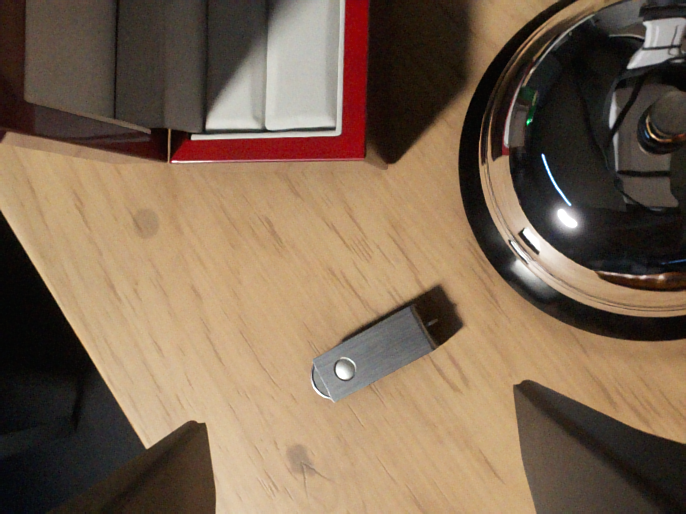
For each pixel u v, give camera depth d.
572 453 0.072
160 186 0.203
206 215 0.198
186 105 0.172
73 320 0.213
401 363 0.173
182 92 0.172
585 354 0.166
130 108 0.171
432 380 0.178
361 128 0.160
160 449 0.085
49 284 0.216
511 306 0.171
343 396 0.178
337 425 0.186
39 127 0.136
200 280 0.199
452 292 0.176
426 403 0.178
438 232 0.177
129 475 0.076
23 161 0.219
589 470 0.067
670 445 0.064
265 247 0.192
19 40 0.131
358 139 0.160
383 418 0.182
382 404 0.182
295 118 0.165
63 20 0.156
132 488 0.073
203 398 0.199
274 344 0.192
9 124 0.129
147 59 0.169
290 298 0.190
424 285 0.178
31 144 0.147
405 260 0.180
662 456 0.061
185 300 0.201
